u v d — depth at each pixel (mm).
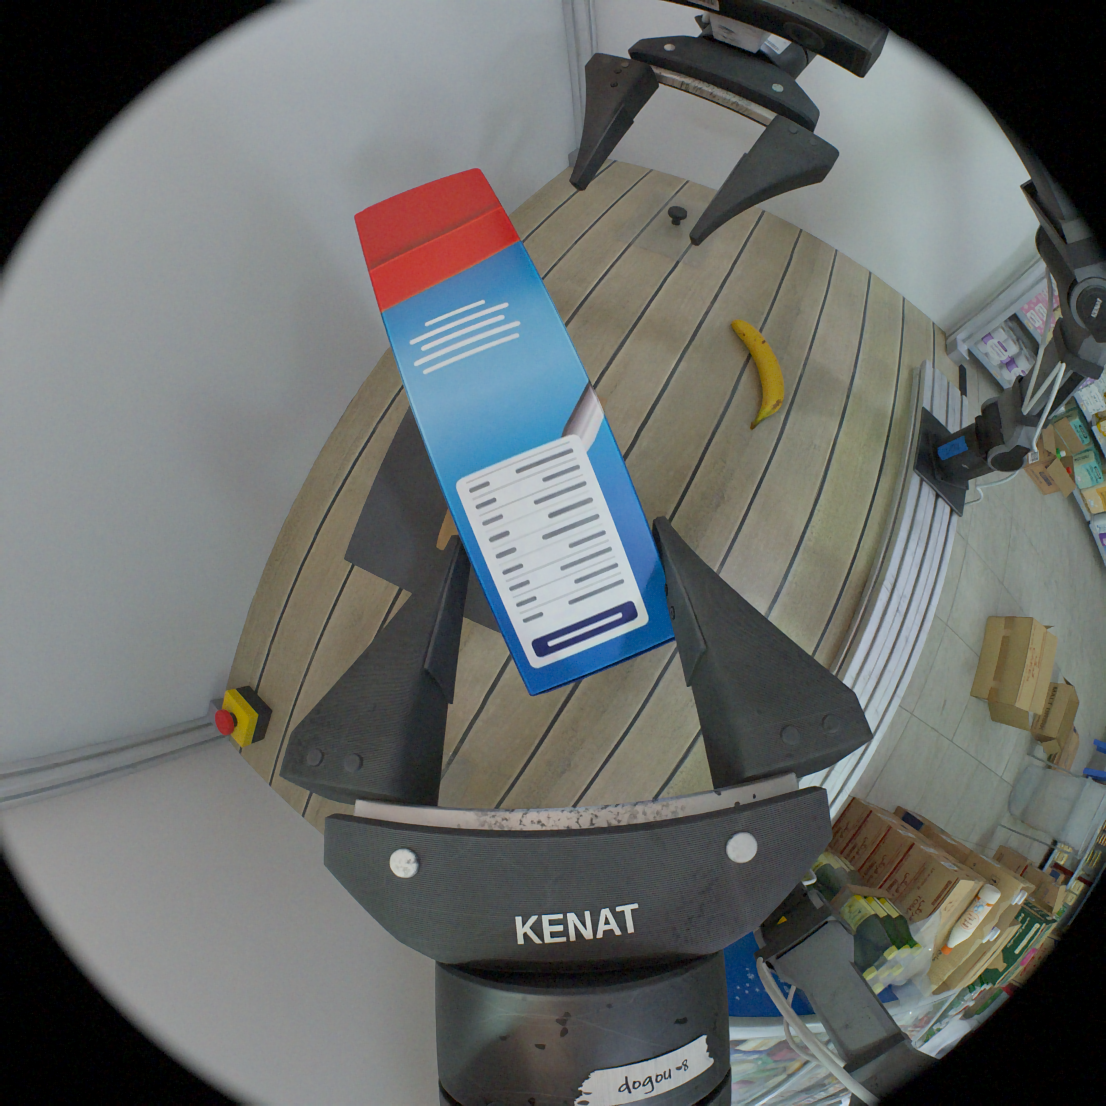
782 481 425
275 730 461
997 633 884
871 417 418
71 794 129
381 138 222
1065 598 858
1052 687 783
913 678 1005
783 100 59
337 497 479
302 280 294
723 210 115
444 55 155
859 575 404
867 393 421
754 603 417
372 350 469
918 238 290
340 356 423
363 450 482
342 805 441
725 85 68
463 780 430
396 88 169
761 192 103
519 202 498
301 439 442
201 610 384
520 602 117
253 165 139
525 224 499
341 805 442
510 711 433
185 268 161
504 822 66
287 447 425
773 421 432
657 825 53
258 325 282
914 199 228
